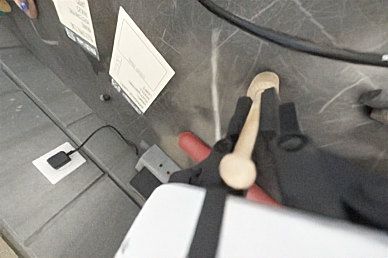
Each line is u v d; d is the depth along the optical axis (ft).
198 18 0.376
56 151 1.139
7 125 1.122
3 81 1.288
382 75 0.253
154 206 0.194
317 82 0.310
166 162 0.968
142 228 0.175
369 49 0.245
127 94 0.832
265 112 0.211
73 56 0.980
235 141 0.233
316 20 0.261
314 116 0.350
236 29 0.341
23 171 1.018
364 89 0.276
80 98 1.484
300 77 0.322
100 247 0.978
